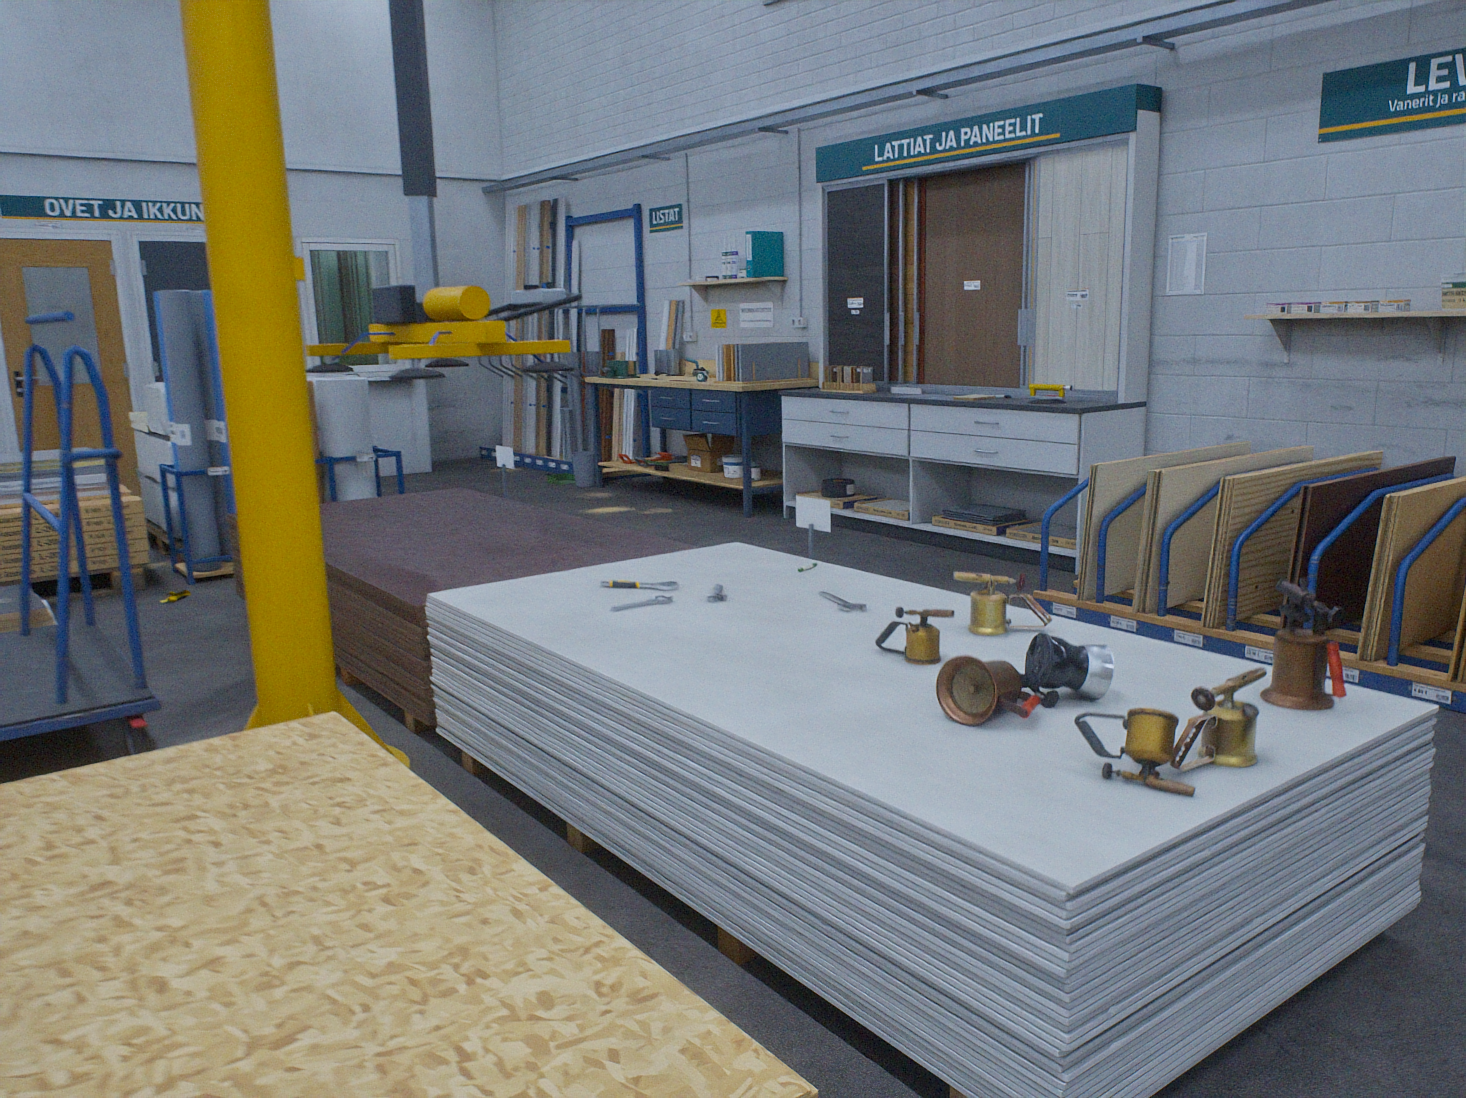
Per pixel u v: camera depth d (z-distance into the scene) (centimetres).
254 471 312.2
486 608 333.0
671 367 931.8
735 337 880.7
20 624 454.7
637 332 983.9
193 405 606.7
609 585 354.7
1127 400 591.7
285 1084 142.7
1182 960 186.6
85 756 368.9
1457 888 265.4
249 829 215.8
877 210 715.7
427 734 381.4
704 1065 144.4
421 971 166.9
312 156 1037.7
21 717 334.8
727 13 834.4
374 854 204.3
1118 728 225.7
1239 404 562.6
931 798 195.1
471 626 326.8
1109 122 572.9
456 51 1102.4
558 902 185.9
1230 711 204.7
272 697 325.6
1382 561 393.5
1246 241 548.4
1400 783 227.5
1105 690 237.7
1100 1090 177.0
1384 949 241.1
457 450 1162.9
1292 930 208.3
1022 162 640.4
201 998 161.5
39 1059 148.8
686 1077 142.2
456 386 1152.3
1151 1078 185.3
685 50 880.8
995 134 629.9
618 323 1014.1
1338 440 526.8
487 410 1176.2
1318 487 411.9
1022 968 174.0
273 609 320.0
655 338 970.0
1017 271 653.6
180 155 973.8
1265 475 446.5
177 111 967.6
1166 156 575.2
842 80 750.1
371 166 1070.3
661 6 897.7
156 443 672.9
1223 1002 196.7
